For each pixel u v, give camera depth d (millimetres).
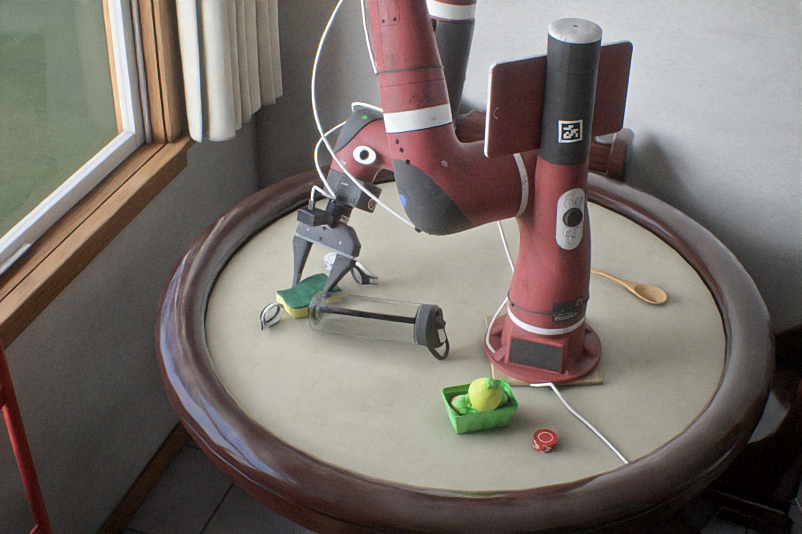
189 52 2346
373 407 1876
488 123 1708
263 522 2637
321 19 2673
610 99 1776
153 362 2616
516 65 1666
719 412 1820
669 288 2168
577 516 1641
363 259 2234
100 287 2314
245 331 2038
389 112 1753
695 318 2090
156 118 2427
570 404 1888
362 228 2327
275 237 2295
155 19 2294
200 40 2356
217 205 2785
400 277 2185
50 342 2166
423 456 1782
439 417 1858
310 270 2200
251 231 2286
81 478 2383
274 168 2963
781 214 2547
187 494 2705
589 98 1687
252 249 2258
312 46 2722
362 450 1791
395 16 1709
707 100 2459
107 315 2365
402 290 2150
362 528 1659
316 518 1687
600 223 2358
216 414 1801
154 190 2427
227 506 2676
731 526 2636
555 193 1771
